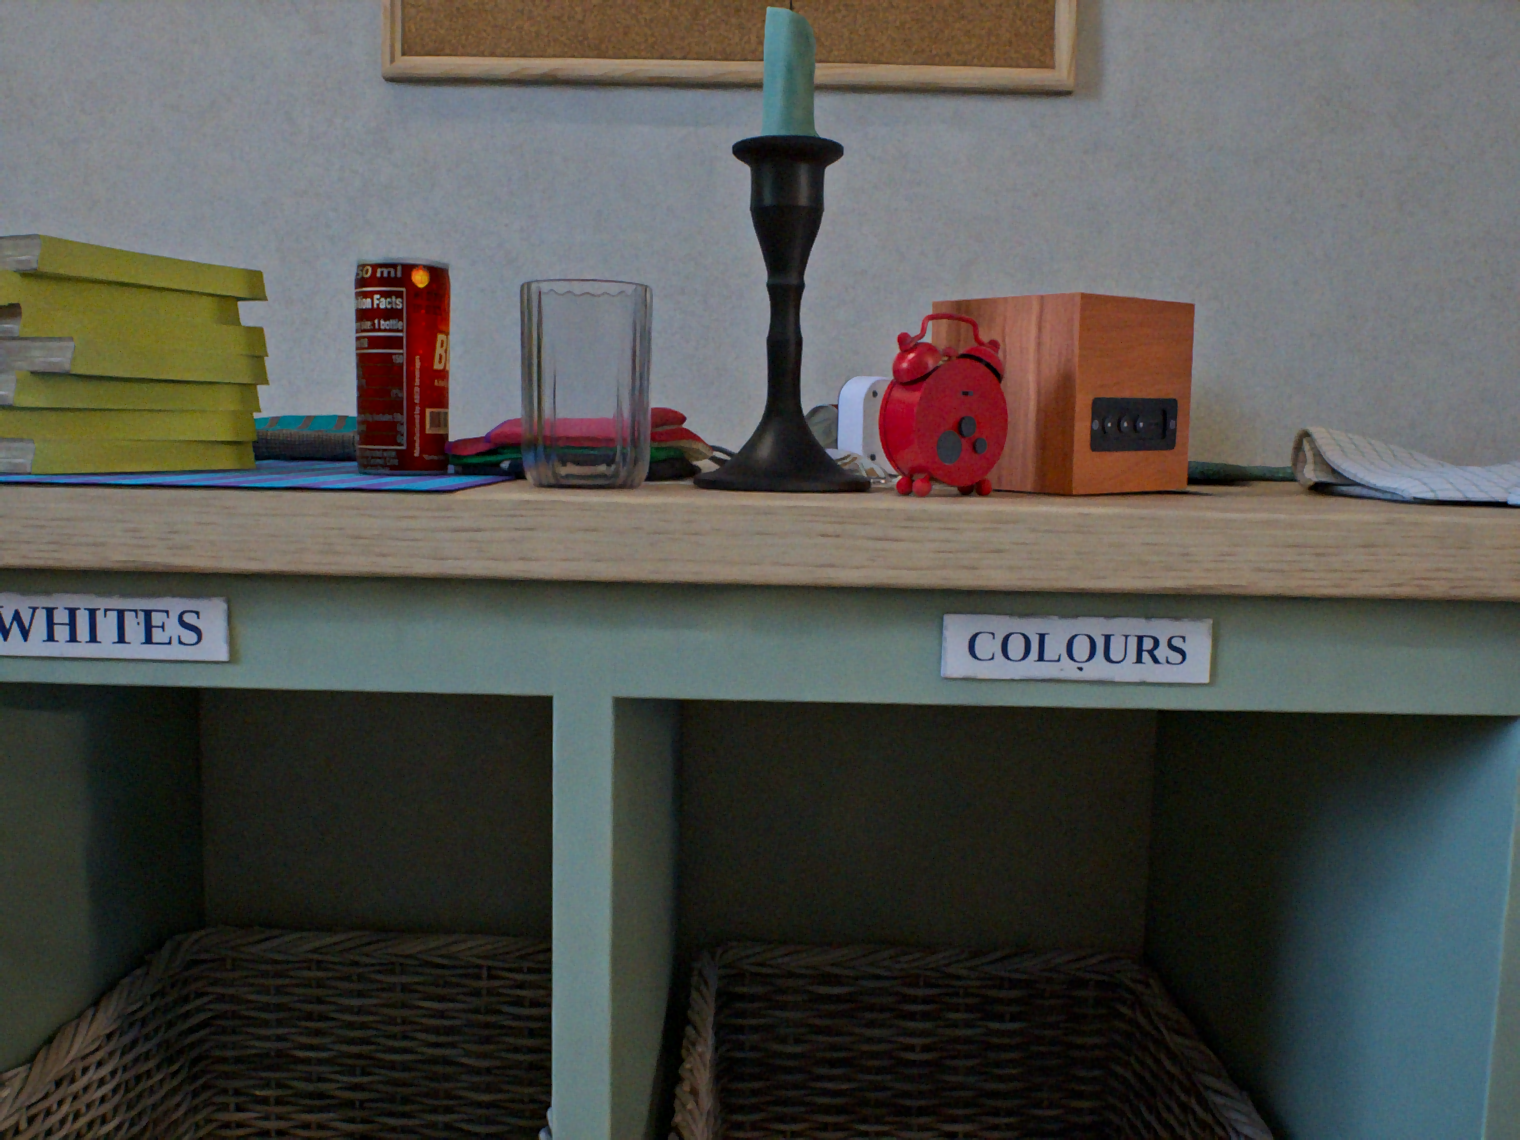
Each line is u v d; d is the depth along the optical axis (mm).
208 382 770
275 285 1219
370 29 1195
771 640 644
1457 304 1215
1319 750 885
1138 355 725
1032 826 1268
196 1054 1197
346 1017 1207
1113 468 722
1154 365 735
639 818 801
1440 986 717
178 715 1212
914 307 1218
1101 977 1201
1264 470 1068
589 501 608
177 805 1212
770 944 1207
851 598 642
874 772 1263
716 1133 1133
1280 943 941
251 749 1264
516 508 608
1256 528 607
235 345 785
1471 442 1228
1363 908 813
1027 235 1211
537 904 1279
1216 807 1082
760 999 1287
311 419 1141
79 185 1210
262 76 1199
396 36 1181
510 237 1213
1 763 923
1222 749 1072
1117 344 712
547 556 610
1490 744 674
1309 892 894
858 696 647
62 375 683
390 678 647
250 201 1211
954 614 640
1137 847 1270
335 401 1230
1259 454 1230
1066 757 1261
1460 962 697
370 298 742
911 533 608
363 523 609
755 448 697
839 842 1271
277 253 1216
